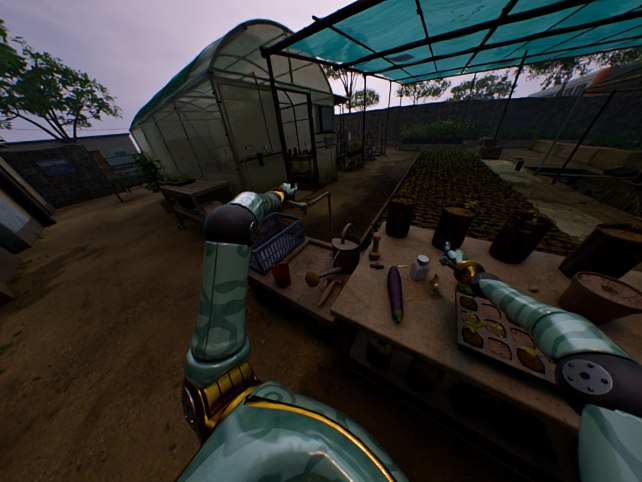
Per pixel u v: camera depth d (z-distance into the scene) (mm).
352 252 982
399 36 2166
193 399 173
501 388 327
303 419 144
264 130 2431
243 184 2382
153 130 3219
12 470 676
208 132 2203
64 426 806
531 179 3679
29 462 697
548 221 543
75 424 813
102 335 1273
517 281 550
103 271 2059
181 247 2407
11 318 1482
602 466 102
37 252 2755
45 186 5599
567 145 5274
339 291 971
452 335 432
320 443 125
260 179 2611
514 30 2398
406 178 3773
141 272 1976
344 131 7332
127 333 1280
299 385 940
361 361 855
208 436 140
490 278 301
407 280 612
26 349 1195
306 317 1320
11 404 893
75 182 6188
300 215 2957
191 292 1631
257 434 131
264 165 2598
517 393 317
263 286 1105
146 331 1288
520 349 345
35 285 1913
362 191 3753
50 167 5589
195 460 124
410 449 688
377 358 776
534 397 307
